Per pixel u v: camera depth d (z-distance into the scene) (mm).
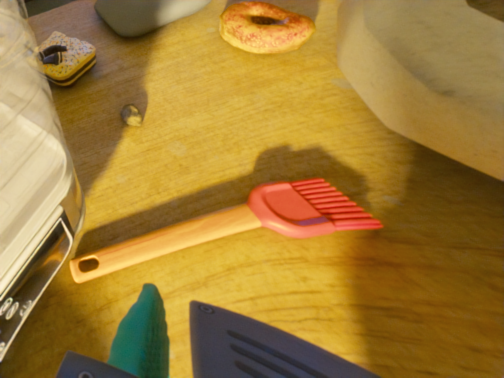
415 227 303
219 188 333
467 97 237
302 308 276
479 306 281
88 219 340
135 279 298
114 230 328
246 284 284
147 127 396
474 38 252
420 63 253
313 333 270
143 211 334
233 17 442
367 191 318
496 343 273
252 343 76
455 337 273
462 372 266
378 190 318
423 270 289
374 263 290
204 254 300
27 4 2056
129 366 120
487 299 283
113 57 486
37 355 281
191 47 466
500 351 272
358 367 78
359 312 276
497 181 322
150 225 324
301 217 295
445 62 248
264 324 82
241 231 301
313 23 415
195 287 287
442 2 275
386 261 291
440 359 268
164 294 288
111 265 299
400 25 269
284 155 343
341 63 308
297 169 333
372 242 297
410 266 290
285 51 418
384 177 324
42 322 293
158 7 483
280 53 427
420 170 326
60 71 434
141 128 397
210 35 473
